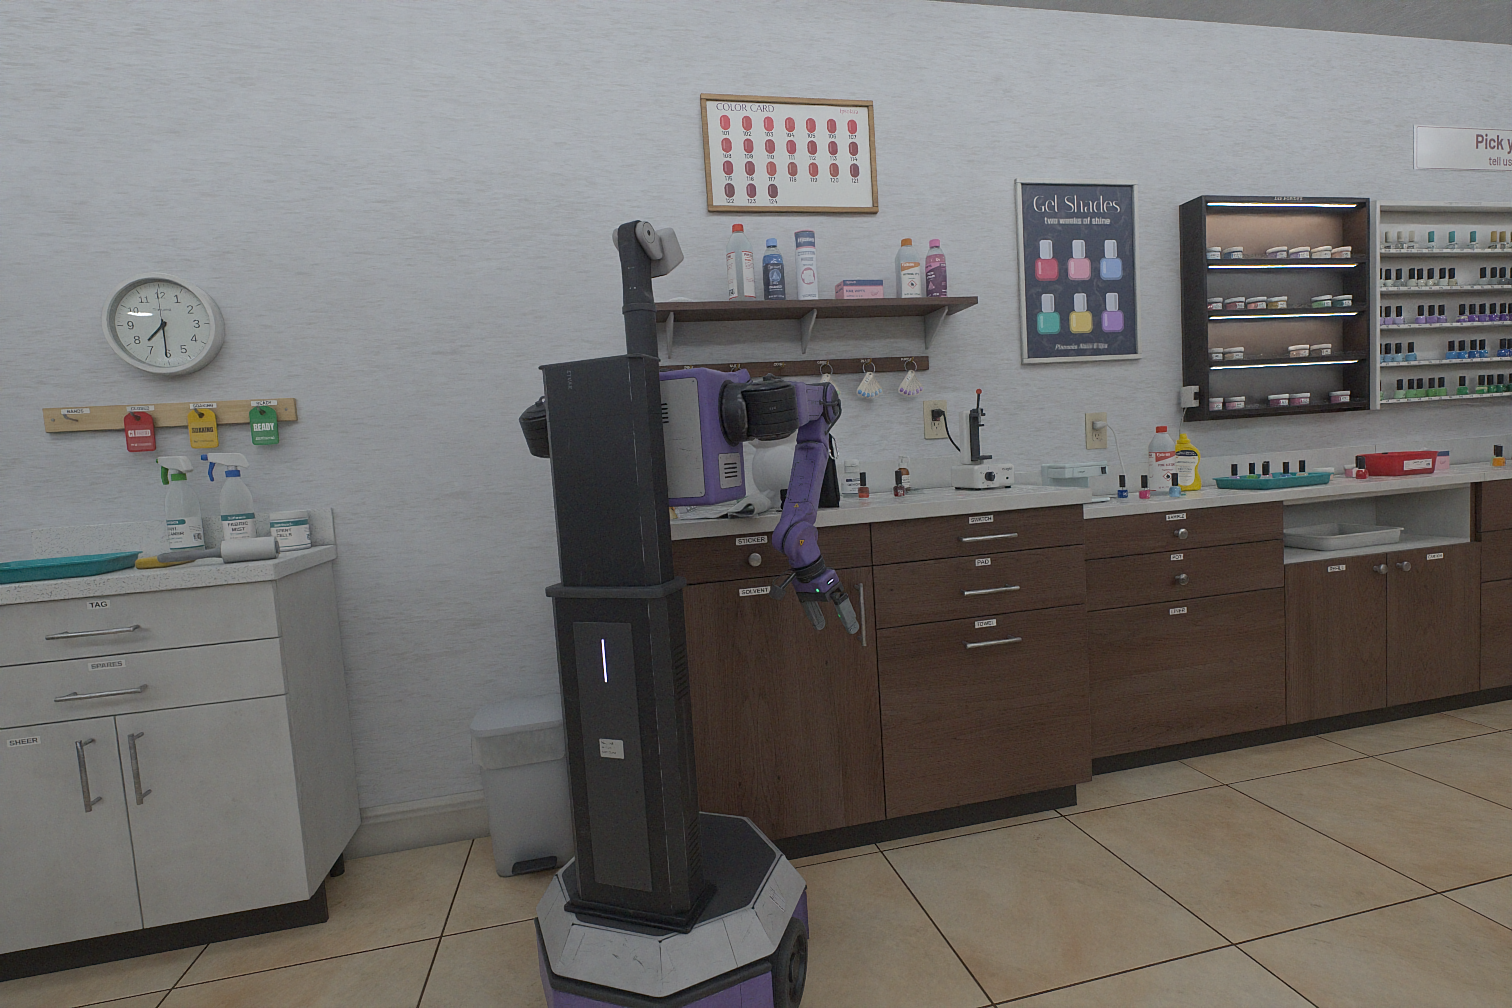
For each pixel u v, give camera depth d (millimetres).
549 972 1220
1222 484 2345
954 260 2255
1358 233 2503
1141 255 2400
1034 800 1961
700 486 1252
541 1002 1388
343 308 1889
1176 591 2098
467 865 1892
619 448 1171
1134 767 2186
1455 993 1265
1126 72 2347
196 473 1838
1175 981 1335
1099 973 1367
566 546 1225
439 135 1915
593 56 1987
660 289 2064
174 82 1778
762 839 1460
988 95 2247
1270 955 1384
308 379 1881
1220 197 2341
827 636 1728
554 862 1800
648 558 1178
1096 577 2037
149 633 1511
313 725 1703
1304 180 2524
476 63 1924
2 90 1704
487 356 1973
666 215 2055
